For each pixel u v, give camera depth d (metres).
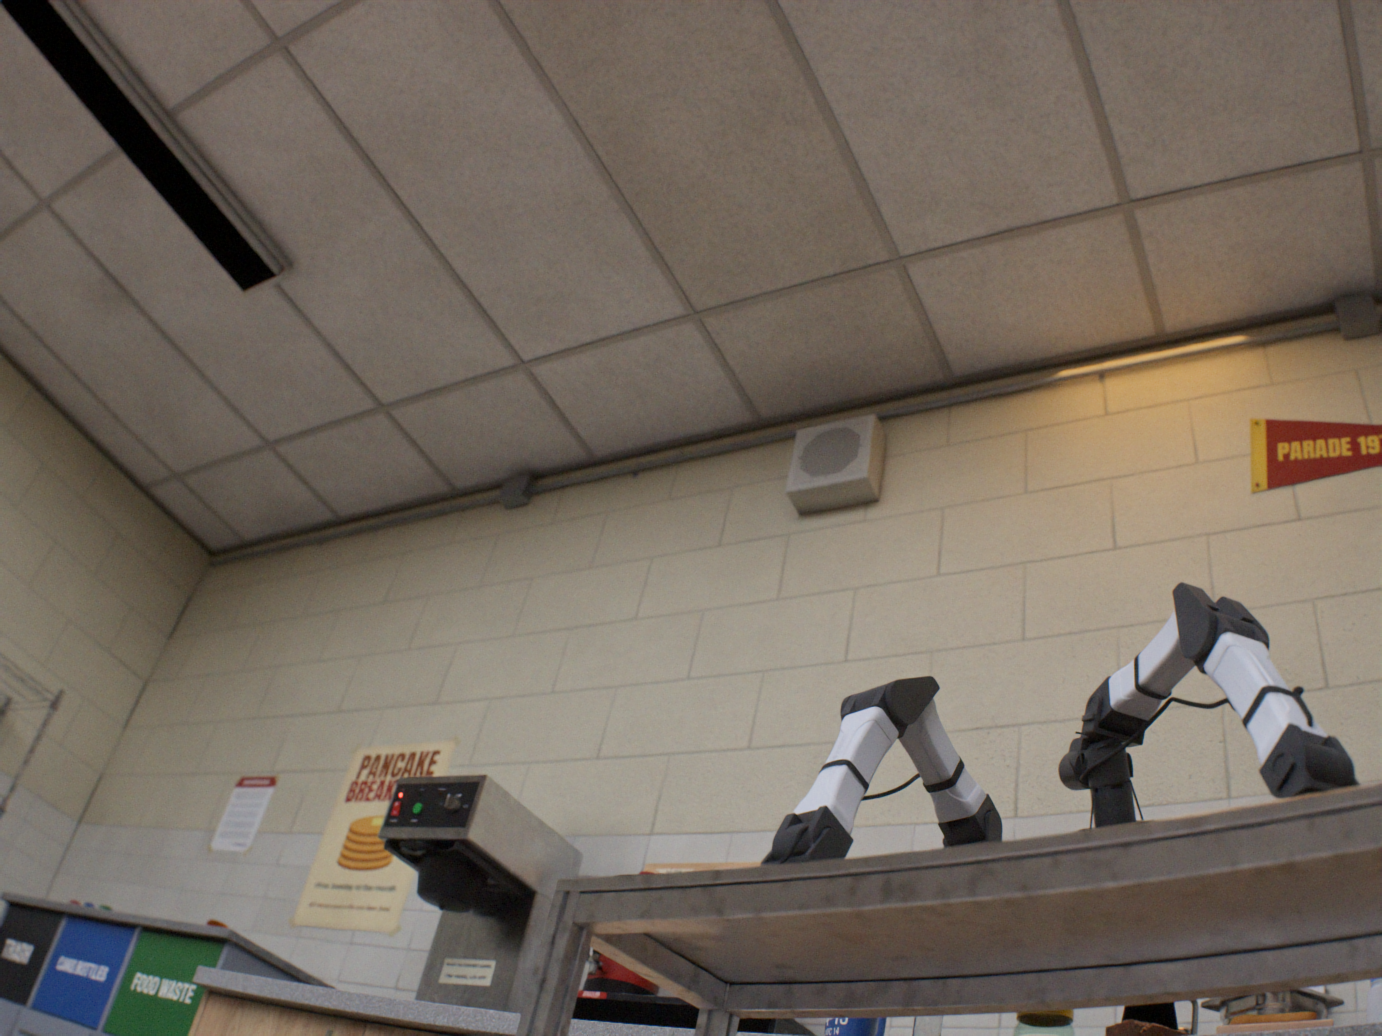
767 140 2.620
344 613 3.856
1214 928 0.996
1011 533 2.671
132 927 2.594
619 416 3.496
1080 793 2.153
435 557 3.796
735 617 2.939
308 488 4.140
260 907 3.087
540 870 2.440
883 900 0.987
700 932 1.251
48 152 3.032
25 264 3.452
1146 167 2.438
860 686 2.601
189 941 2.433
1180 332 2.779
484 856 2.312
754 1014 1.364
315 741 3.466
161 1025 2.291
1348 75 2.110
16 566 3.813
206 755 3.722
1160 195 2.482
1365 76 2.097
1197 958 1.060
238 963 2.367
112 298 3.511
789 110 2.541
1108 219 2.576
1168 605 2.324
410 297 3.265
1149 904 0.973
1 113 2.931
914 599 2.689
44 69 2.780
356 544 4.114
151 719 4.070
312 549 4.258
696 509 3.296
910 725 1.530
